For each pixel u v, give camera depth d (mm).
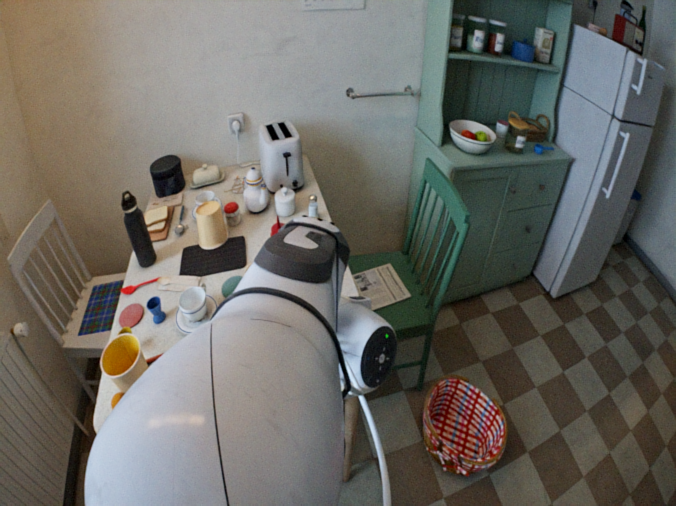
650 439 1186
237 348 124
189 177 1517
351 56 1446
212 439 82
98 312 1324
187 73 1299
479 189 1524
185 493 73
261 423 94
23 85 1040
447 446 1204
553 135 1736
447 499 1220
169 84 1299
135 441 78
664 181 1875
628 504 999
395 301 1370
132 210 967
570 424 1372
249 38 1294
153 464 75
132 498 71
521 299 1988
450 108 1676
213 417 87
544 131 1613
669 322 1719
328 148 1677
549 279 1947
